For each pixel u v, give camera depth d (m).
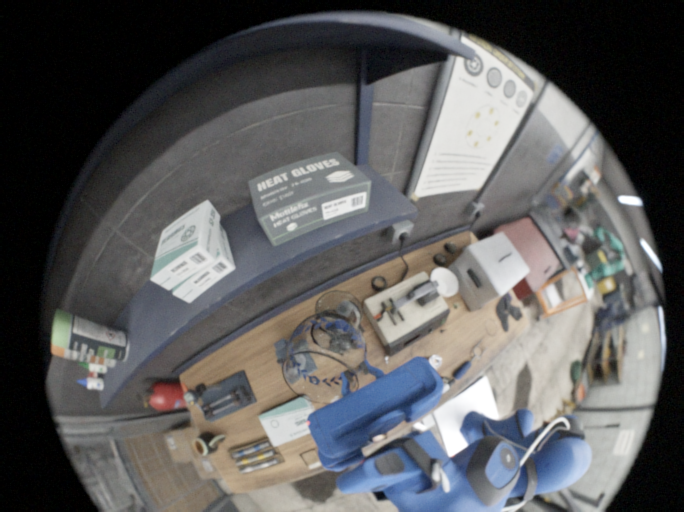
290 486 1.277
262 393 0.671
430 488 0.120
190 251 0.150
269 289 0.590
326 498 1.259
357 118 0.192
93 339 0.096
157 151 0.073
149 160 0.074
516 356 1.609
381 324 0.646
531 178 0.529
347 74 0.099
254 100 0.099
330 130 0.207
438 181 0.444
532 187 0.640
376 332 0.722
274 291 0.619
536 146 0.264
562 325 1.721
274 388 0.678
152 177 0.101
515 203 0.815
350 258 0.682
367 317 0.755
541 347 1.634
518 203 0.831
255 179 0.204
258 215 0.182
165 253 0.150
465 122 0.219
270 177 0.204
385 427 0.205
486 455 0.137
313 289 0.729
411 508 0.116
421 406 0.199
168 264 0.145
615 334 1.093
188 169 0.141
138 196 0.104
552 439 0.213
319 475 1.328
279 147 0.202
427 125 0.224
